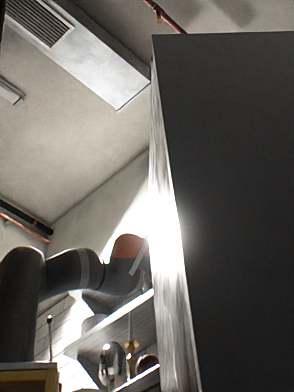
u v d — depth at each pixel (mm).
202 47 729
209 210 458
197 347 354
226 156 521
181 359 453
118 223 3082
